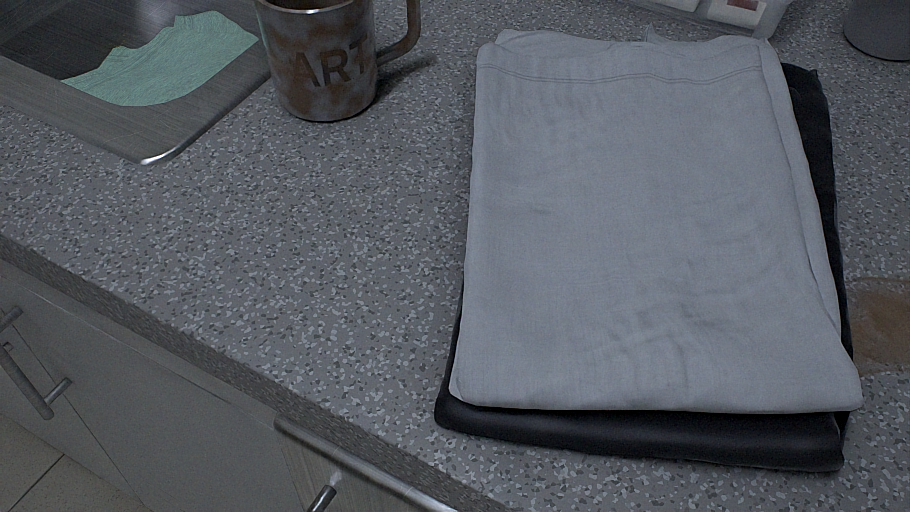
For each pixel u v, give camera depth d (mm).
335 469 480
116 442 961
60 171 537
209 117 569
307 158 546
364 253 490
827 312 411
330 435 444
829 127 548
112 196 522
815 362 392
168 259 487
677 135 531
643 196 488
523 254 467
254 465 717
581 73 581
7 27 929
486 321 424
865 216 512
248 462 720
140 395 754
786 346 406
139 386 734
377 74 585
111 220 508
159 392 713
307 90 546
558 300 444
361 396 424
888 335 450
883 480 394
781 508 384
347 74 543
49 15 962
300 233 501
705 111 551
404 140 559
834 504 386
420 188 527
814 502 386
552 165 517
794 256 438
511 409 405
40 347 828
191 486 914
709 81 570
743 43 600
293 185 529
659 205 483
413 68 613
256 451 684
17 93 586
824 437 382
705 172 510
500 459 401
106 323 653
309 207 516
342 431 430
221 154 549
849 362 389
